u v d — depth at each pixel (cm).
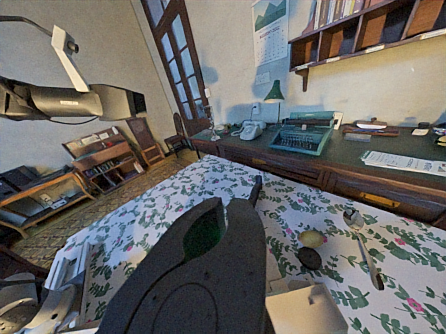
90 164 205.9
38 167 190.1
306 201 44.5
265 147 88.3
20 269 79.8
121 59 220.1
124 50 219.2
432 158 46.6
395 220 32.4
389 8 49.7
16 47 150.0
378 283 23.8
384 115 75.0
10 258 75.7
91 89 26.9
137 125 252.1
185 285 5.1
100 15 188.5
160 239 7.7
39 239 169.5
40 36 159.3
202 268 5.7
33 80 165.6
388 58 64.1
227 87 153.6
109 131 236.2
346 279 25.8
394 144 58.9
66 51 23.0
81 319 29.2
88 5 177.9
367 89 75.0
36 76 166.3
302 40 71.2
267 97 93.2
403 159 49.2
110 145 229.8
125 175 262.9
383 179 45.1
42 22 157.1
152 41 219.0
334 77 83.2
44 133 185.3
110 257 43.3
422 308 20.3
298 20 81.6
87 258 43.4
